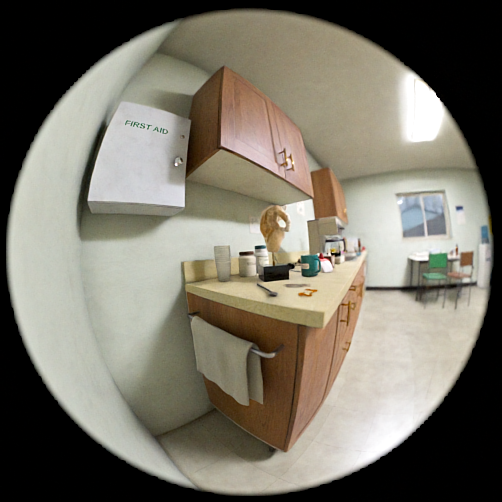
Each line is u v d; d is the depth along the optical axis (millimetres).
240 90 573
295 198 1144
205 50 501
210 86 552
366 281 2941
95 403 112
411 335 996
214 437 474
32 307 55
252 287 559
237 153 547
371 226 2825
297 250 1570
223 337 399
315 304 330
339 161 2365
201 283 680
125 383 406
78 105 79
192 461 265
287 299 391
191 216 745
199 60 598
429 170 1622
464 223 1115
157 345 568
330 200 1849
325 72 695
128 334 482
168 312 631
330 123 1438
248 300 420
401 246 2372
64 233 210
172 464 191
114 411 176
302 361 312
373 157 1999
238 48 522
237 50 544
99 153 304
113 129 319
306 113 1332
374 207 2735
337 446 298
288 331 337
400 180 2212
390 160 1927
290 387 329
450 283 1452
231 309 471
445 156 970
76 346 170
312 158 2308
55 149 81
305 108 1251
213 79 538
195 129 621
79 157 216
